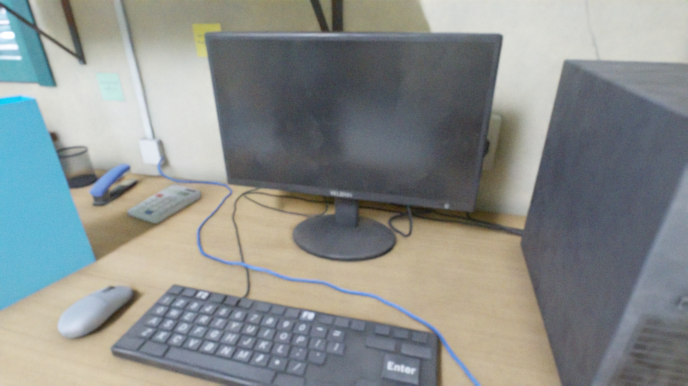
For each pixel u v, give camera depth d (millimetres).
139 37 917
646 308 332
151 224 830
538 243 621
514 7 694
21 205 584
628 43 672
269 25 824
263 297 616
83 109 1061
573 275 463
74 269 677
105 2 900
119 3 879
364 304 600
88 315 535
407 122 622
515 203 858
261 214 867
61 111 1085
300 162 707
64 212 641
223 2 828
